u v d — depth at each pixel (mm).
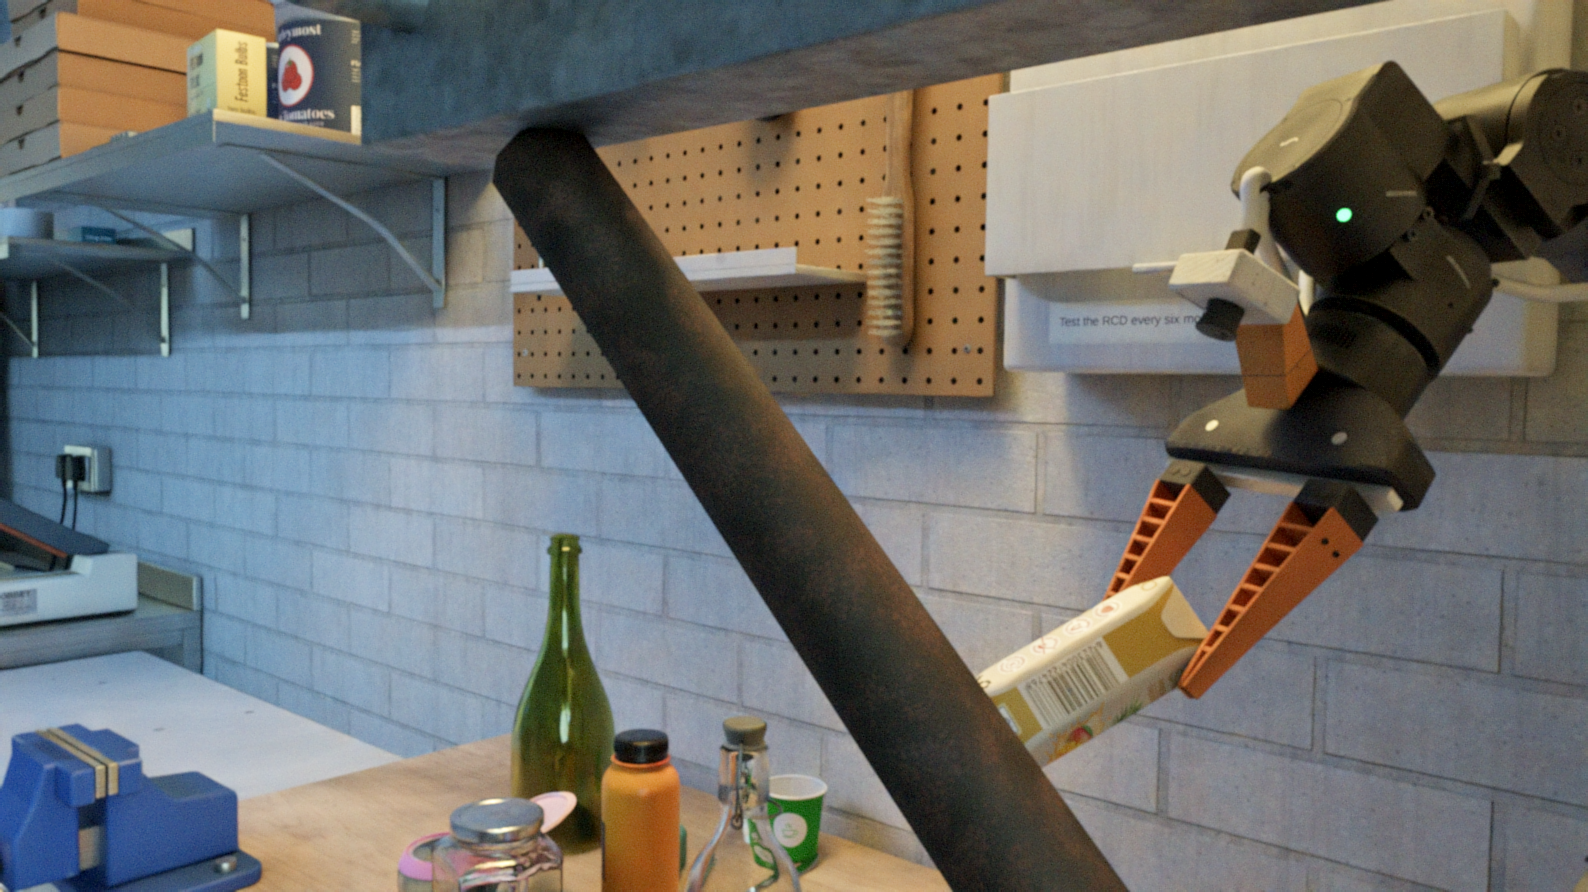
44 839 926
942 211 1012
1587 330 732
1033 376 987
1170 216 764
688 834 1134
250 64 1273
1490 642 772
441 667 1587
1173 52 803
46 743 979
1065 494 970
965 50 324
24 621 1908
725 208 1181
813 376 1112
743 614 1215
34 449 2648
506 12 410
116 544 2341
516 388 1460
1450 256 495
